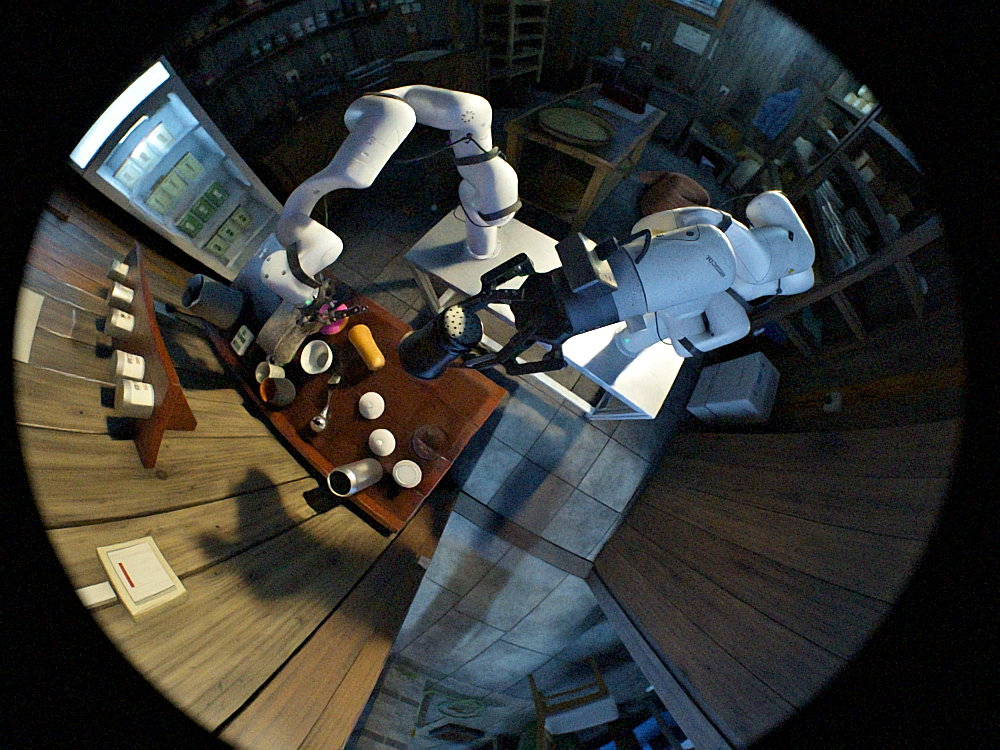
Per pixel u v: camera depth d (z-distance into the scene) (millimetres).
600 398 1420
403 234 1634
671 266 195
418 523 692
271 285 352
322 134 1073
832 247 505
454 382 671
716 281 188
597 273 169
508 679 1008
